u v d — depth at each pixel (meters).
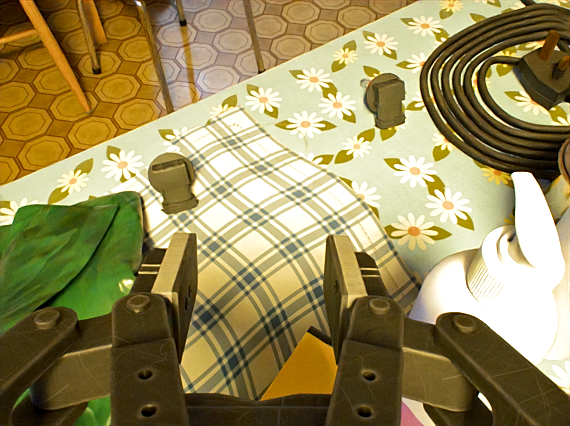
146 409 0.091
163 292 0.133
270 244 0.367
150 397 0.093
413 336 0.127
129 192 0.379
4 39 1.632
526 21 0.498
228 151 0.418
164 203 0.377
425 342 0.126
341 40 0.503
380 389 0.097
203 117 0.445
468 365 0.113
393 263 0.357
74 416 0.125
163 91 1.554
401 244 0.367
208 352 0.322
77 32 1.981
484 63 0.469
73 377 0.121
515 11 0.508
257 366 0.316
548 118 0.437
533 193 0.163
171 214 0.384
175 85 1.805
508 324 0.174
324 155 0.418
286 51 1.906
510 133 0.421
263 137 0.429
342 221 0.378
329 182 0.397
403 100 0.420
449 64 0.469
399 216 0.381
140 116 1.718
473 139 0.416
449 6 0.531
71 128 1.689
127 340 0.114
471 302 0.178
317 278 0.351
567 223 0.254
